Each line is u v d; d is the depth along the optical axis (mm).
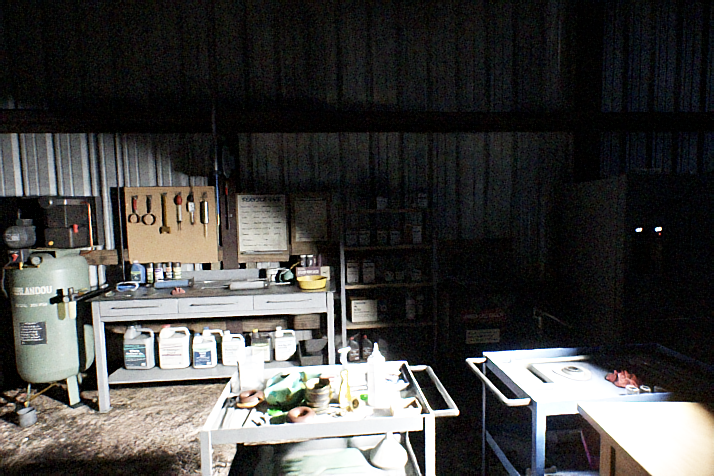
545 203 4117
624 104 4137
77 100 3631
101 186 3706
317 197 3687
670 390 1471
